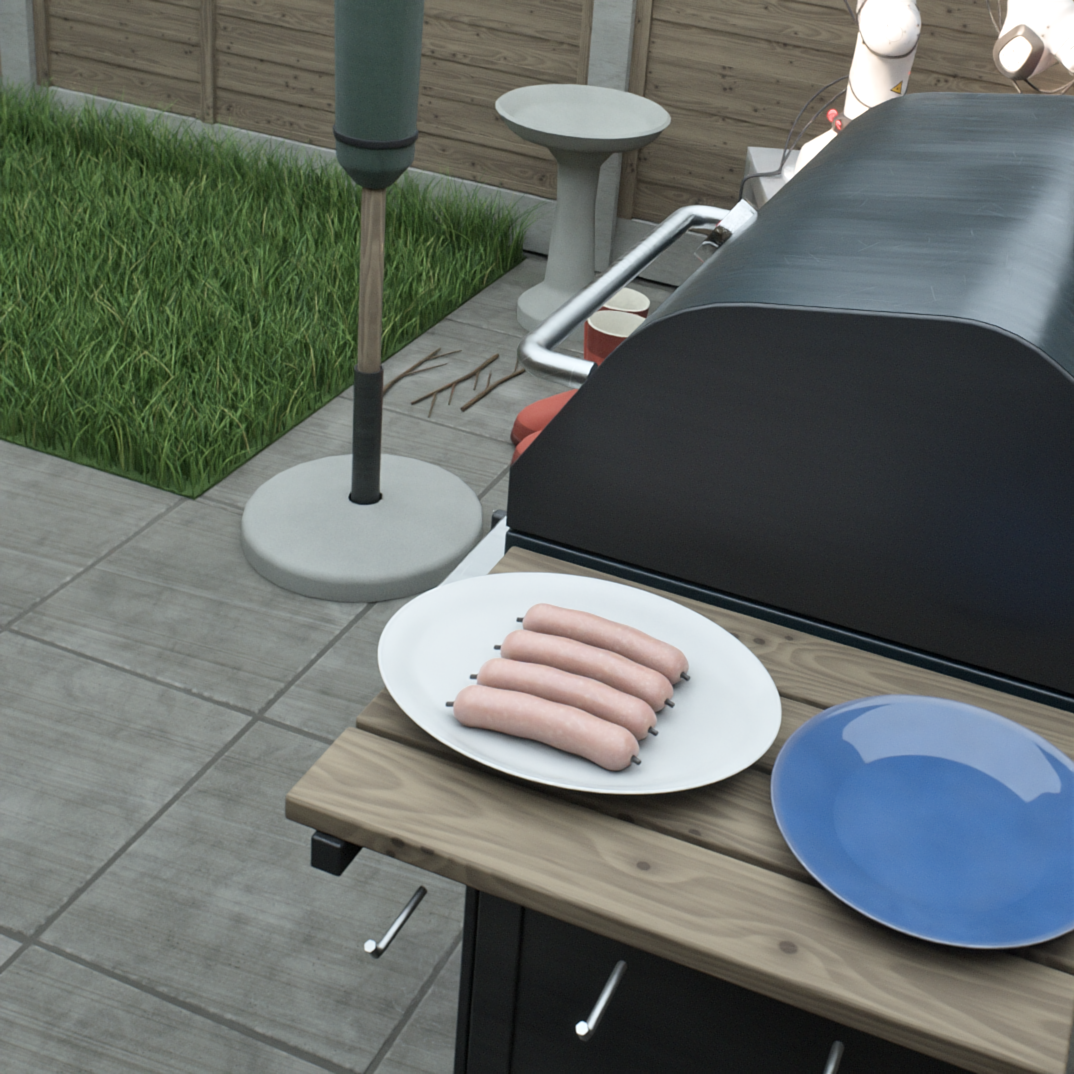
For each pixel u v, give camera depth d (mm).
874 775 904
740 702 939
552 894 800
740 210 1298
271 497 2652
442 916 1901
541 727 885
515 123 3279
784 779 874
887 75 2763
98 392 2927
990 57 3429
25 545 2533
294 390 3032
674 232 1480
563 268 3502
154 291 3497
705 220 1536
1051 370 925
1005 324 939
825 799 877
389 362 3303
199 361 3168
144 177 4030
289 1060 1690
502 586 1015
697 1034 1213
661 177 3804
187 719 2185
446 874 821
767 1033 1187
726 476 1028
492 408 3158
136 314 3168
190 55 4169
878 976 771
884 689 990
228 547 2594
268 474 2825
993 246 1067
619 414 1041
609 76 3717
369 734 897
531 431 2979
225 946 1823
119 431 2827
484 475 2905
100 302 3181
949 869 839
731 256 1108
